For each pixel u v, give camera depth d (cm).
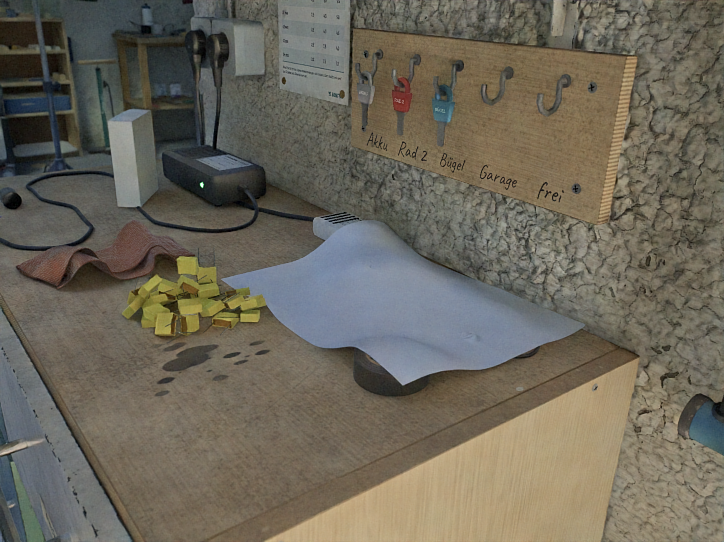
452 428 45.1
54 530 51.9
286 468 40.9
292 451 42.4
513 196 60.4
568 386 50.4
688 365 52.2
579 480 55.8
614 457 58.5
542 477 51.8
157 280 58.1
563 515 56.2
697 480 53.9
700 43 46.4
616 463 59.1
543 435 49.7
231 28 90.0
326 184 88.3
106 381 49.2
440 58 64.1
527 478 50.4
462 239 69.7
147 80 470.7
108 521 38.1
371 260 65.6
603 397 53.5
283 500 38.3
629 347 56.3
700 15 46.2
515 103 58.0
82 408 46.0
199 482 39.5
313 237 78.9
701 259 49.8
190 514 37.1
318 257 71.5
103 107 487.9
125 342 54.6
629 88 50.4
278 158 96.8
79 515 40.1
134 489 38.8
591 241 57.1
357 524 39.8
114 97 511.2
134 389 48.3
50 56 475.7
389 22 71.4
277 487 39.3
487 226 66.5
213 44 90.9
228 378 50.0
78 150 481.4
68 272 65.6
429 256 74.6
